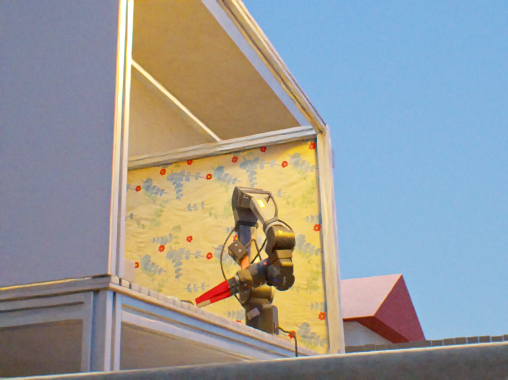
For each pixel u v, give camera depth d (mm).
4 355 1860
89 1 1328
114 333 1146
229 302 2663
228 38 3684
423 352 201
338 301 2482
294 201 2696
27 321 1179
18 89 1323
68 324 1183
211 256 2748
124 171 1228
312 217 2650
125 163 1235
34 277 1181
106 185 1187
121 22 1296
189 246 2794
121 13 1301
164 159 2912
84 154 1223
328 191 2617
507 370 190
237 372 217
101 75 1263
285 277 1817
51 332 1534
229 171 2834
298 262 2616
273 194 2735
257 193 2059
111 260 1148
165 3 3379
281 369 213
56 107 1277
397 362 201
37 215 1218
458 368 195
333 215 2608
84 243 1167
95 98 1252
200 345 1494
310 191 2685
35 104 1297
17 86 1326
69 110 1265
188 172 2900
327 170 2644
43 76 1311
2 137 1301
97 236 1162
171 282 2774
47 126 1271
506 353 192
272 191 2741
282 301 2592
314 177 2697
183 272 2769
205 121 4606
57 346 1735
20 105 1309
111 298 1150
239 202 2053
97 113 1240
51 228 1200
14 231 1225
